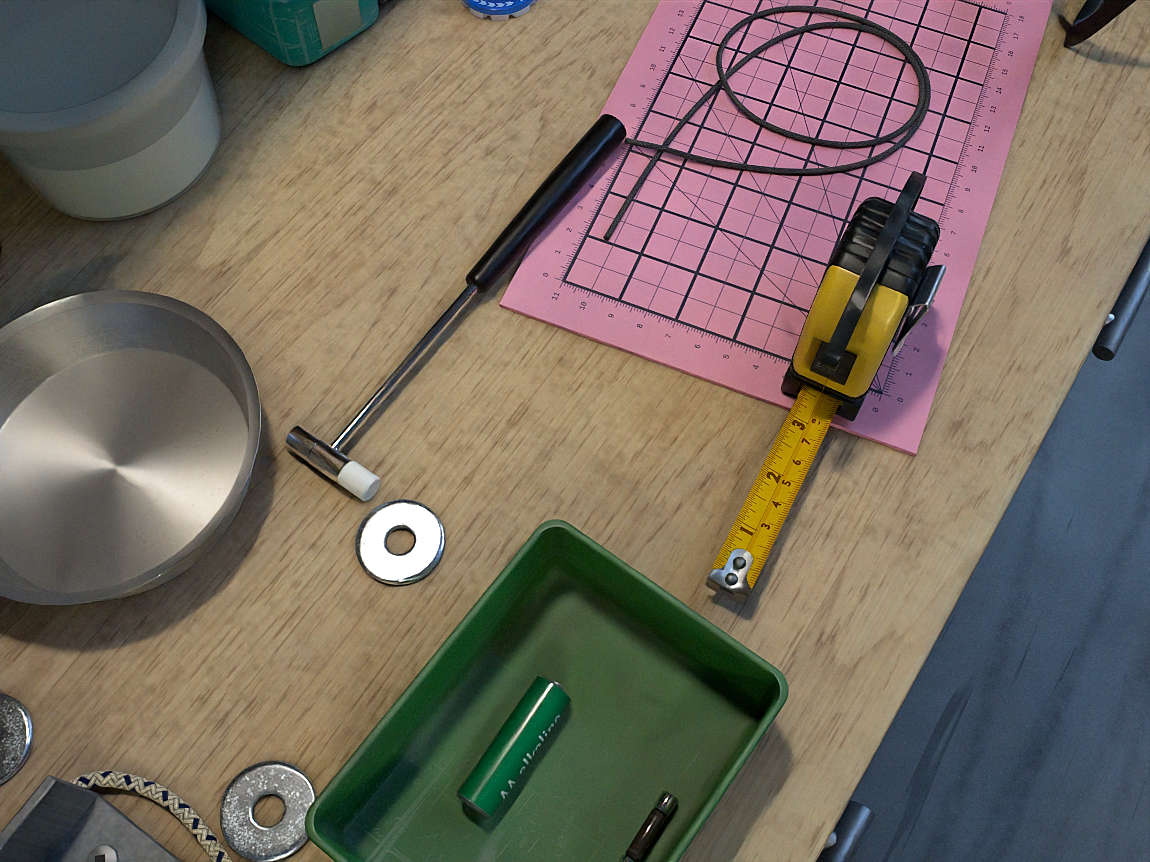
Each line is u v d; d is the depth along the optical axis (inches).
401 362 17.82
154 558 16.68
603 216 19.37
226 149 20.17
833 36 21.21
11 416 17.73
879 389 17.88
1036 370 18.13
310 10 19.89
